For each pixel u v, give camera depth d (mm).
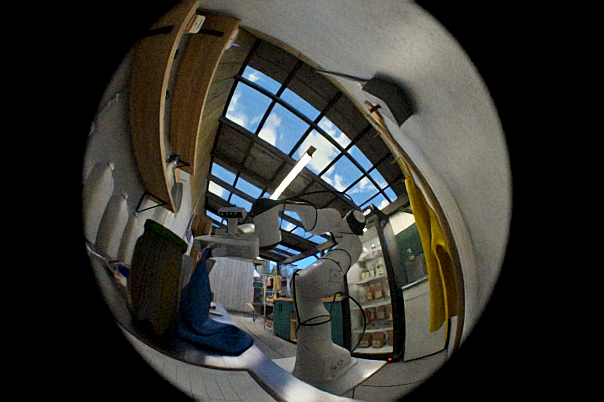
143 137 245
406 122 257
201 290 170
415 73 77
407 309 655
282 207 499
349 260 444
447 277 280
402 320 710
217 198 2856
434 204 219
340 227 598
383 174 2087
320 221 548
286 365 234
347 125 1619
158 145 295
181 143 638
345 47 173
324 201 2736
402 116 190
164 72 129
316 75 1212
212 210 3206
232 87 1305
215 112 1261
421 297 602
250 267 5781
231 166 2074
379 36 68
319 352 213
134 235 361
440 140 130
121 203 231
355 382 91
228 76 976
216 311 329
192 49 246
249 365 71
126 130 165
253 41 821
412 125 229
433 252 377
